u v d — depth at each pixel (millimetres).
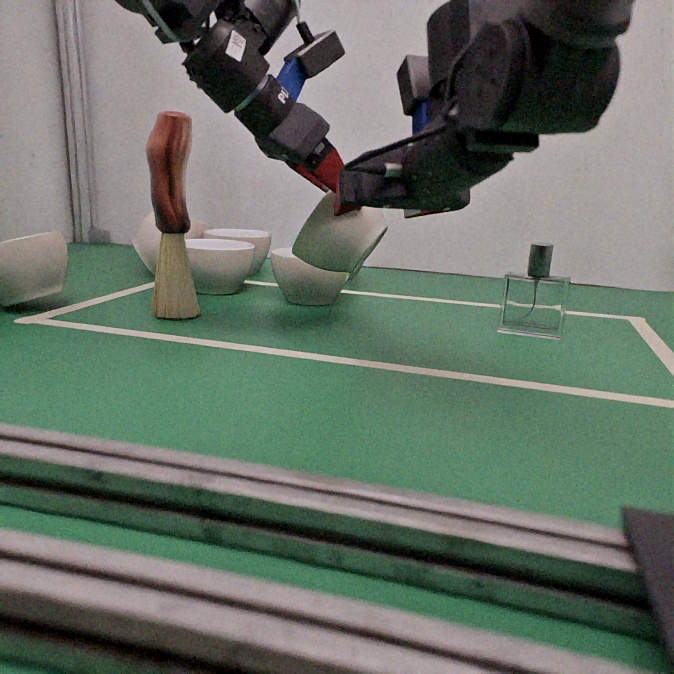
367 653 205
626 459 428
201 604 223
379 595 279
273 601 226
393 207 544
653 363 654
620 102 1038
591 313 878
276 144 575
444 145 447
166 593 236
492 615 272
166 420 451
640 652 258
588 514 356
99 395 492
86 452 338
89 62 1247
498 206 1116
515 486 382
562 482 391
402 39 1090
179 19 548
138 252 951
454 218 1146
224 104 566
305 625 223
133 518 318
